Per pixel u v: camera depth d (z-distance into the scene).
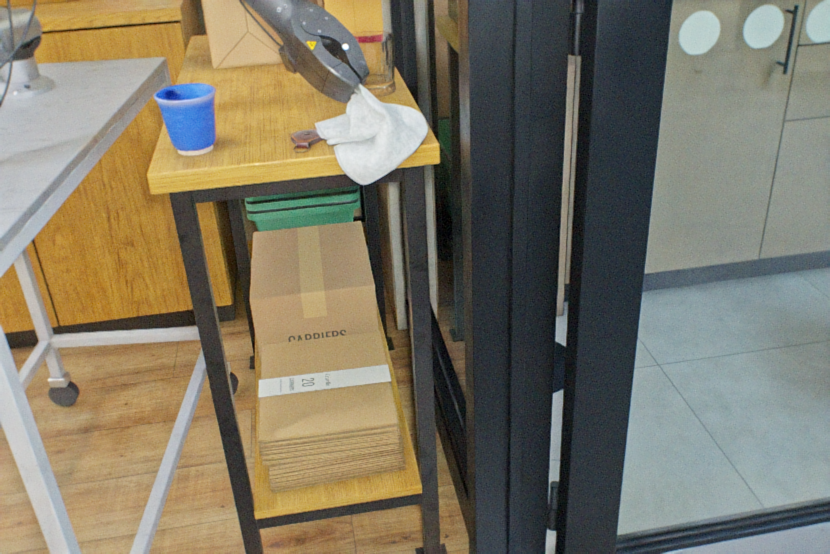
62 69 1.607
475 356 1.181
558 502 1.327
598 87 0.952
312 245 1.879
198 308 1.221
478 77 0.982
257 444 1.587
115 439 1.939
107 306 2.227
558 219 1.095
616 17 0.916
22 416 0.975
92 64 1.631
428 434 1.413
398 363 2.155
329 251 1.849
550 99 1.011
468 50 0.966
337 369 1.593
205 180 1.107
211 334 1.246
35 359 1.885
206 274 1.197
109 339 1.959
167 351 2.256
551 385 1.231
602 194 1.022
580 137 1.012
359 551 1.608
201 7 2.313
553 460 1.806
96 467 1.857
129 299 2.228
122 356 2.245
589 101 0.967
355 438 1.447
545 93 1.006
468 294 1.158
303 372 1.590
